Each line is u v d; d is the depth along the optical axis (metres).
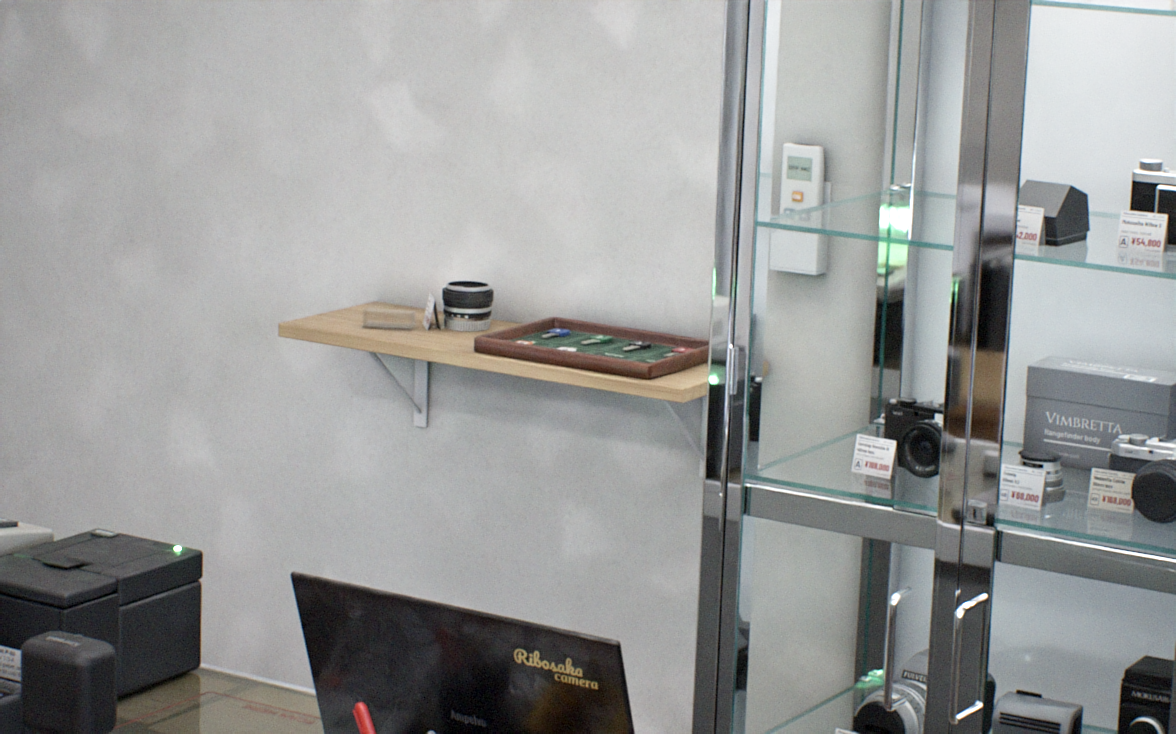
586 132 3.803
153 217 4.198
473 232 3.918
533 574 3.951
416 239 3.967
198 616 2.969
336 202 4.027
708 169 3.718
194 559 2.951
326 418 4.092
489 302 3.833
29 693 2.600
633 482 3.847
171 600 2.929
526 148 3.855
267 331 4.122
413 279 3.980
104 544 2.968
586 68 3.789
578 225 3.831
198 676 2.978
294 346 4.102
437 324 3.855
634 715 3.901
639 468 3.839
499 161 3.879
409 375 4.007
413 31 3.919
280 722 2.848
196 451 4.222
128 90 4.187
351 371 4.057
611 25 3.760
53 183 4.285
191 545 4.253
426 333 3.805
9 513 4.429
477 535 3.989
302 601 2.535
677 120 3.731
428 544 4.033
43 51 4.257
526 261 3.881
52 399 4.350
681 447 3.801
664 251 3.770
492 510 3.970
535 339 3.763
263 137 4.075
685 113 3.723
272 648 4.204
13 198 4.330
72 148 4.257
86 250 4.272
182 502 4.250
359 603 2.499
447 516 4.010
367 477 4.070
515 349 3.663
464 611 2.438
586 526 3.895
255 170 4.091
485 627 2.433
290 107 4.043
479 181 3.900
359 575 4.103
